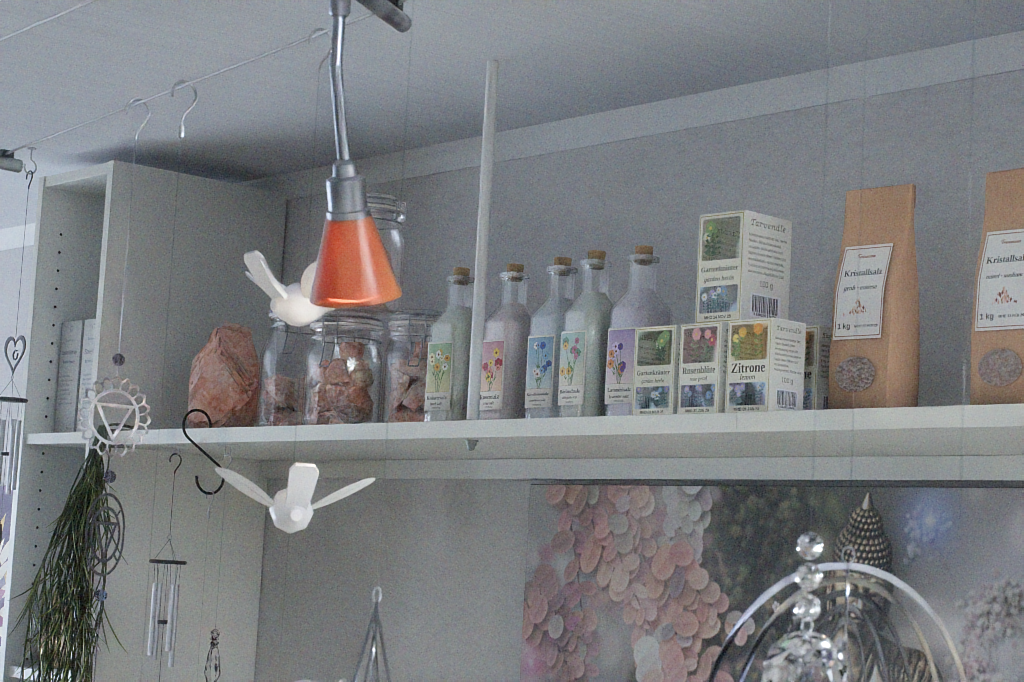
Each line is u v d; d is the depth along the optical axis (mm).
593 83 2757
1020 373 2040
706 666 2632
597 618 2796
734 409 2260
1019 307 2051
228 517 3444
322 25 2533
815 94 2641
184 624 3376
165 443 3110
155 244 3376
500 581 3012
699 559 2663
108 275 3315
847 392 2206
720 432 2231
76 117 3159
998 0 2267
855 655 2449
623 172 2913
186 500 3391
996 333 2067
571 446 2627
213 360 3207
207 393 3202
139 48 2700
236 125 3154
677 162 2831
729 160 2755
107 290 3312
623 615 2758
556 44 2563
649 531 2739
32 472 3470
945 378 2439
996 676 2294
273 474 3460
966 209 2444
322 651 3329
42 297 3499
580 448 2659
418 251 3257
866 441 2246
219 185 3465
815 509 2524
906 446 2290
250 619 3463
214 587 3418
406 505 3205
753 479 2628
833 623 2481
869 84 2574
